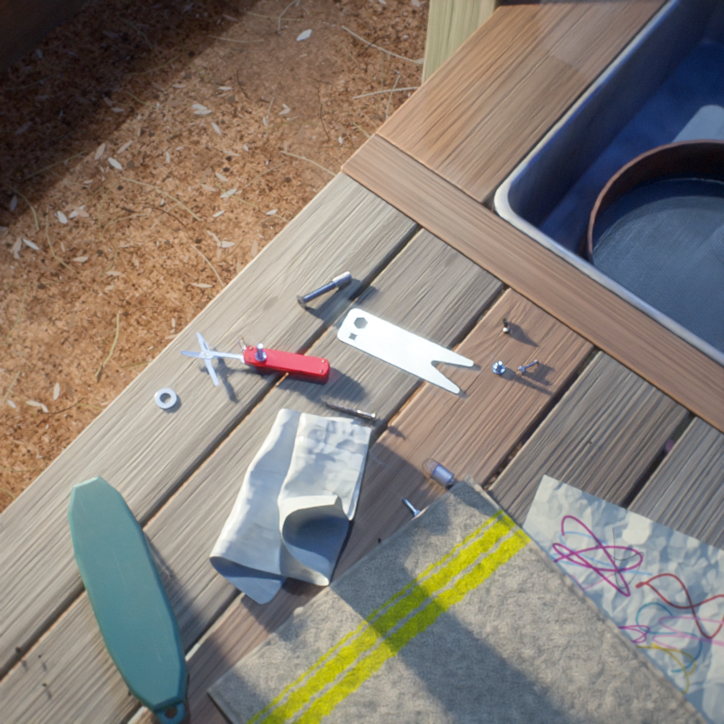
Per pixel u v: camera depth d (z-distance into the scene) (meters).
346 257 1.132
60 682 0.954
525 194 1.229
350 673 0.956
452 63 1.236
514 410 1.064
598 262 1.357
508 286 1.127
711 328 1.322
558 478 1.037
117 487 1.027
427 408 1.064
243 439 1.048
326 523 1.005
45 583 0.989
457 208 1.158
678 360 1.089
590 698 0.950
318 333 1.102
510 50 1.245
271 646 0.965
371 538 1.010
